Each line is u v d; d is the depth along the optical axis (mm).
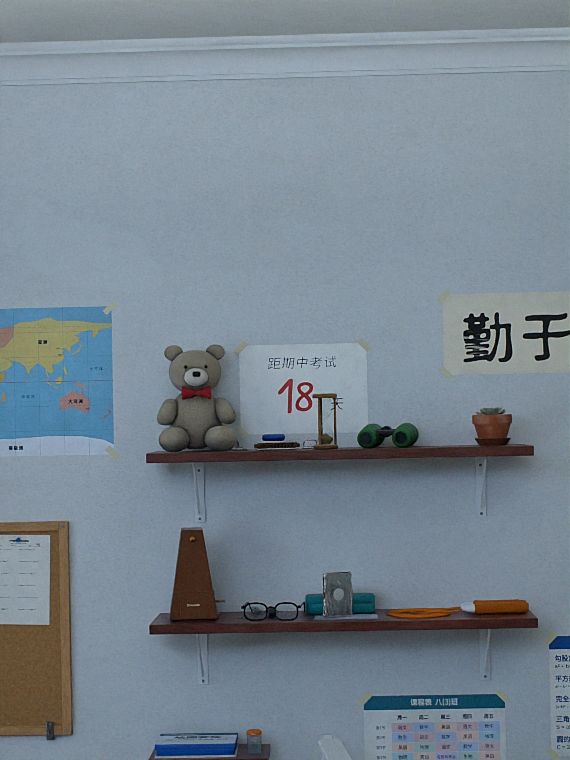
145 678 3692
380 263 3697
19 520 3708
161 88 3720
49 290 3718
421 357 3689
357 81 3707
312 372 3695
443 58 3683
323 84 3710
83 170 3722
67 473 3707
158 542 3698
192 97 3718
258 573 3689
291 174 3707
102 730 3692
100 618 3698
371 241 3698
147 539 3698
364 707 3674
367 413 3689
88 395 3709
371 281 3696
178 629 3482
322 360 3695
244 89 3715
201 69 3703
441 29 3618
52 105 3727
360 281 3697
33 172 3725
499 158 3694
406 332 3691
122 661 3694
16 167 3726
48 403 3711
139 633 3694
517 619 3461
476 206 3693
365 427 3561
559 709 3661
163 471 3701
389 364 3691
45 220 3722
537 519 3673
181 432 3542
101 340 3711
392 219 3698
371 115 3705
